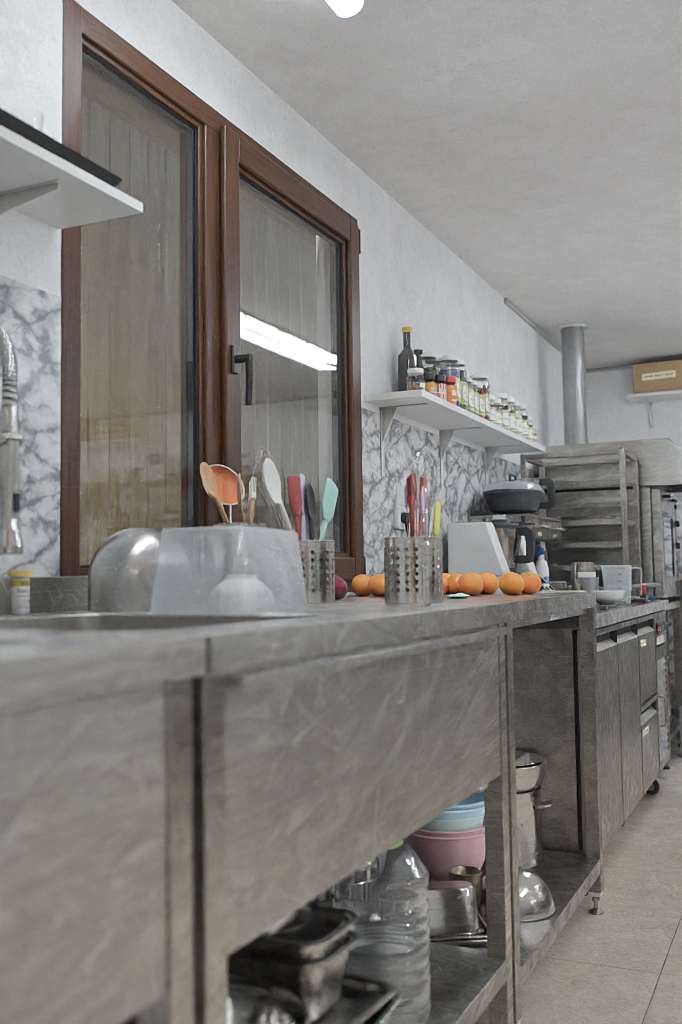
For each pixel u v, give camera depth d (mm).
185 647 974
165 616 1669
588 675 2866
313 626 1226
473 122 3019
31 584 1813
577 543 4726
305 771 1224
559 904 2441
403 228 3704
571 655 2944
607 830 3020
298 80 2748
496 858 1977
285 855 1169
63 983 821
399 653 1462
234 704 1080
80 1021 837
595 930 2699
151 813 939
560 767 2940
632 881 3124
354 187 3304
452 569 3894
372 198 3442
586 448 5151
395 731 1492
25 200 1751
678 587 5493
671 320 5428
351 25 2477
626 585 4489
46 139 1634
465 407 3687
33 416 1874
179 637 969
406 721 1534
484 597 2523
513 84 2788
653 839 3614
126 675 888
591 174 3426
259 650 1104
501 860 1973
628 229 3980
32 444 1869
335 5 2268
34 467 1871
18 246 1858
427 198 3624
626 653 3457
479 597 2532
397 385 3583
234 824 1070
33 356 1881
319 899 2364
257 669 1128
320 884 1248
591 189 3560
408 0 2372
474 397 3808
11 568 1806
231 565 2226
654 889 3041
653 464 5008
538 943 2184
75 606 1920
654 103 2911
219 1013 1023
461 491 4195
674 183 3514
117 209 1858
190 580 1877
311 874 1227
